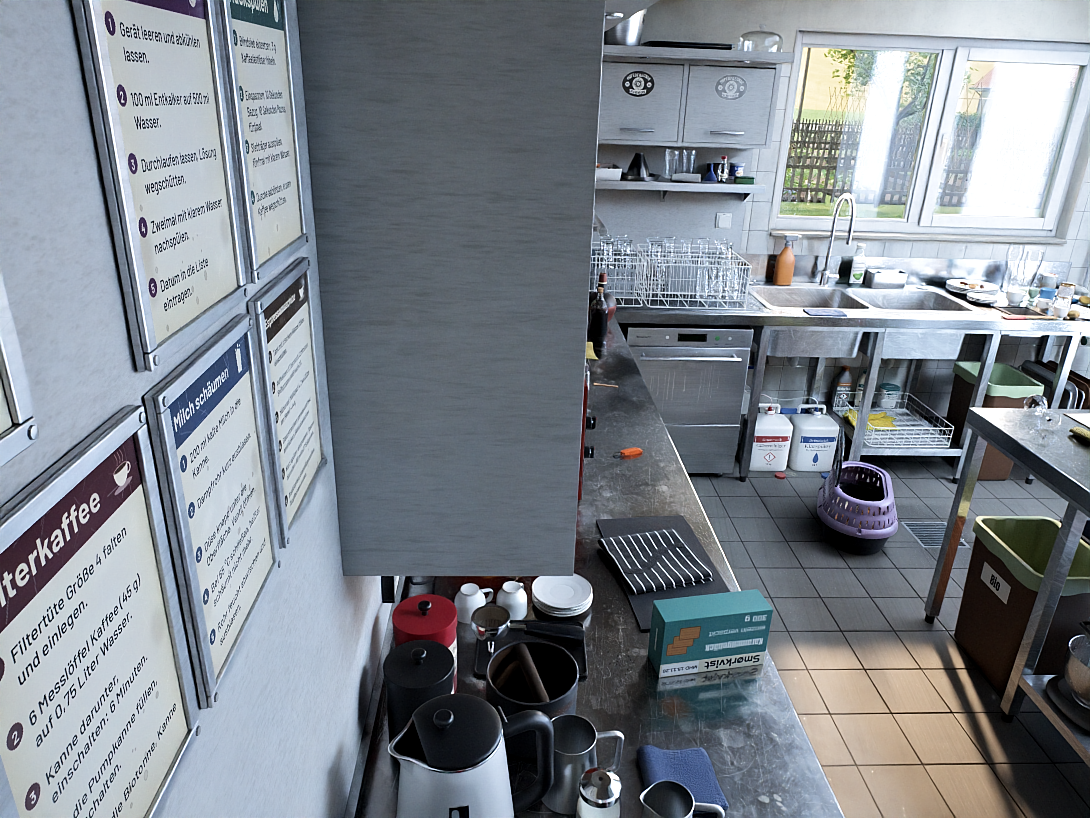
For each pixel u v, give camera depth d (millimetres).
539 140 802
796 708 2511
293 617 762
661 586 1561
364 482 945
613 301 3289
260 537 634
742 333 3642
